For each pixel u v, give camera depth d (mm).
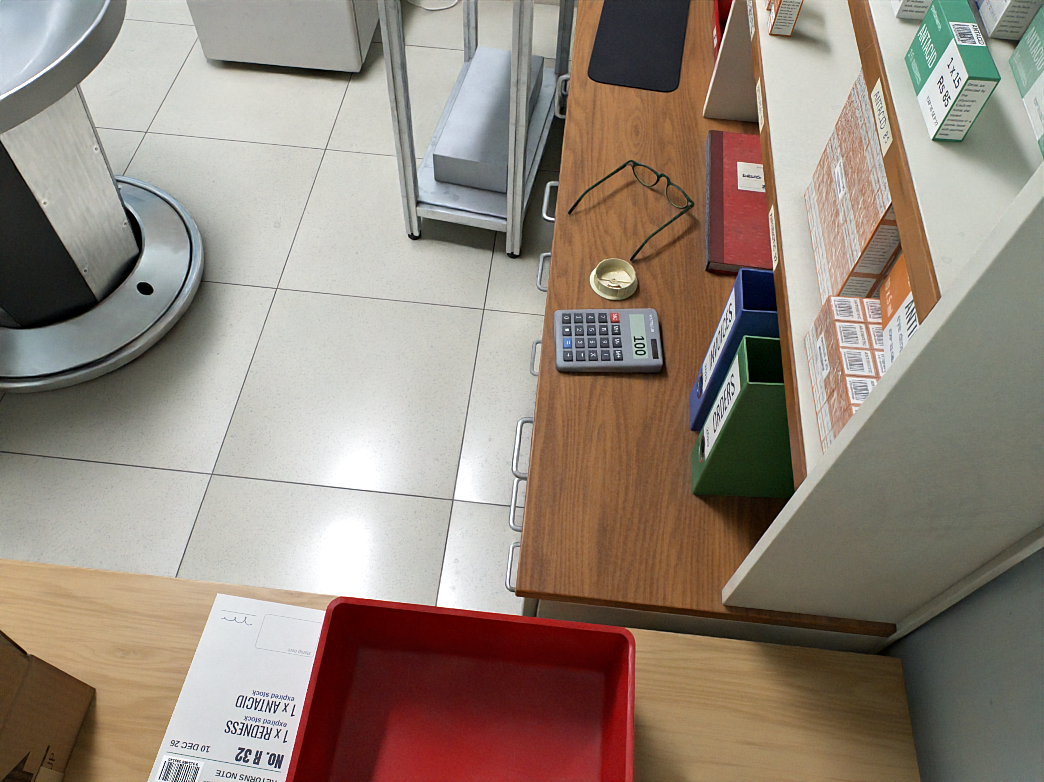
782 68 994
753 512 974
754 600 885
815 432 706
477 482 1963
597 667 877
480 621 794
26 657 741
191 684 865
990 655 774
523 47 1781
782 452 888
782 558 779
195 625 901
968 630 816
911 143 557
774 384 775
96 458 1962
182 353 2142
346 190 2501
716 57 1429
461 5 3072
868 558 759
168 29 2924
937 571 768
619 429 1031
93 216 1950
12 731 720
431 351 2174
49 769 783
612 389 1065
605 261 1167
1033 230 401
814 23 1050
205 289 2264
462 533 1888
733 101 1347
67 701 805
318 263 2332
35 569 929
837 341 679
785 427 842
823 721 868
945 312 466
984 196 530
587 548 941
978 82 519
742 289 840
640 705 870
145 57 2830
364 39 2771
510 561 1607
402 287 2293
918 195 528
